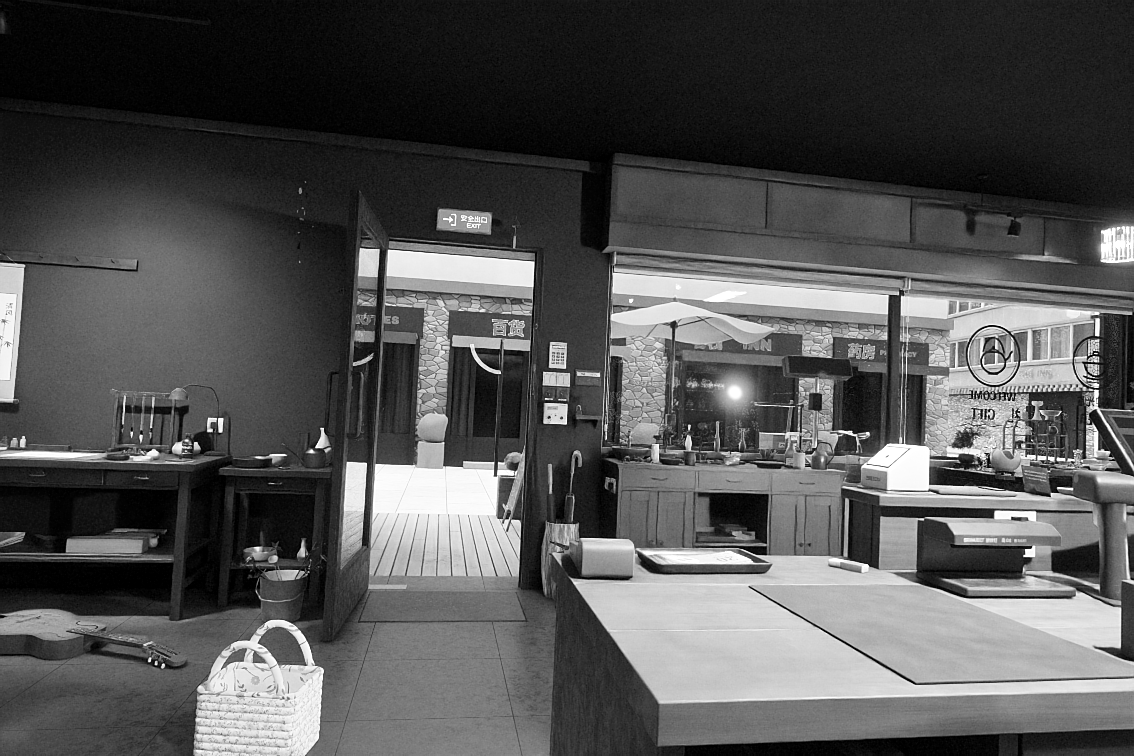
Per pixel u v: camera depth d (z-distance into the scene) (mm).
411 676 2950
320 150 4310
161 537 3905
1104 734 712
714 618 881
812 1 2703
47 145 4048
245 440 4178
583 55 3200
